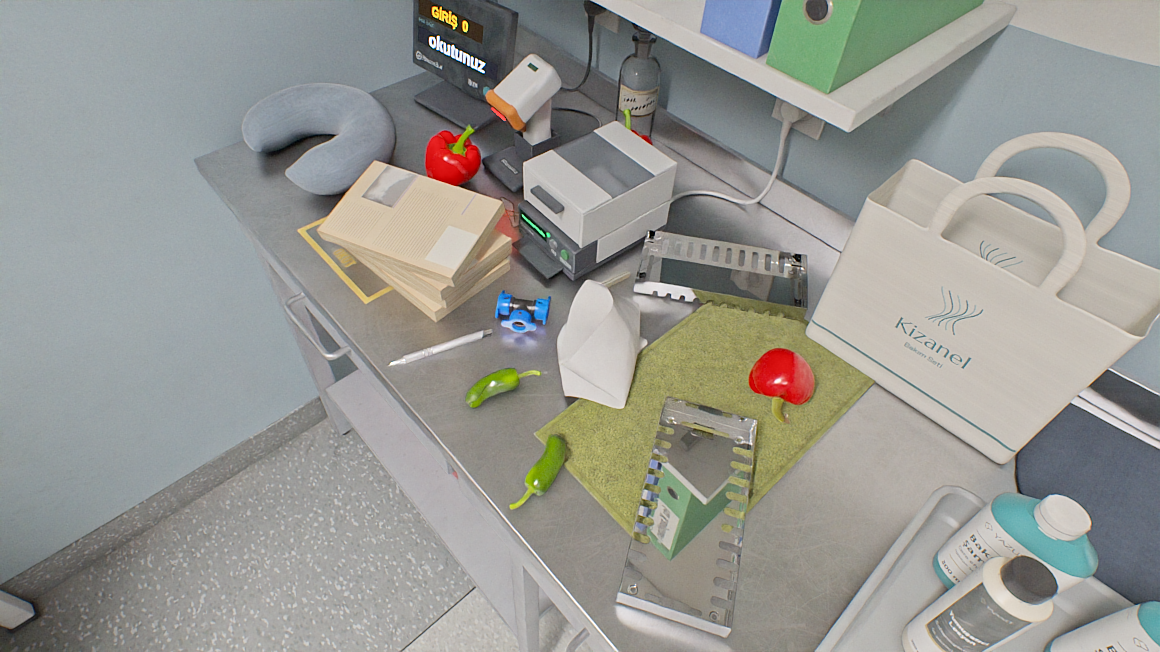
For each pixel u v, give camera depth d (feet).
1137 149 2.386
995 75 2.577
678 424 2.665
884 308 2.637
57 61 3.192
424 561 5.137
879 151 3.078
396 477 4.813
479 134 3.986
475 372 2.821
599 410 2.700
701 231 3.476
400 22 4.257
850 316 2.779
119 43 3.299
